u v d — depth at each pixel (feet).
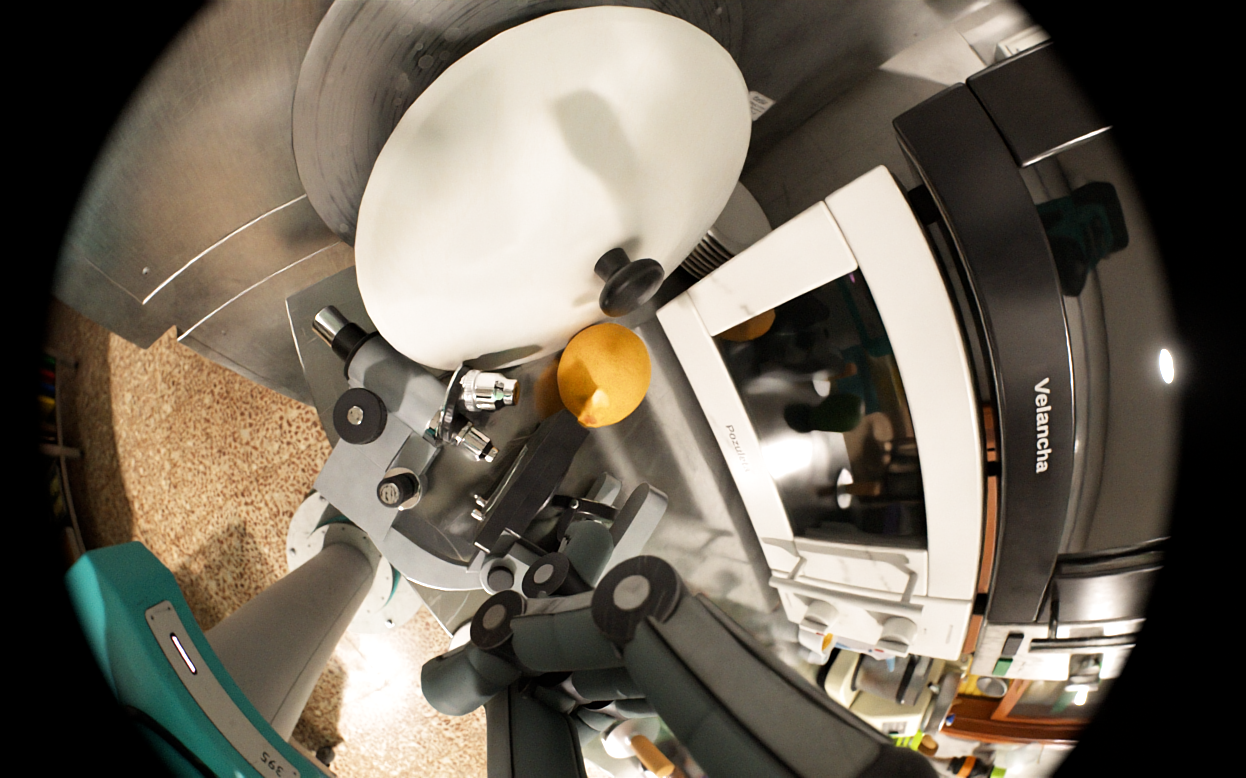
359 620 2.205
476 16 0.195
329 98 0.194
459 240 0.360
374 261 0.317
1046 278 0.167
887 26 0.358
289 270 0.644
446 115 0.217
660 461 1.054
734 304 0.807
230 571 1.637
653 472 1.035
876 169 0.378
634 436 1.025
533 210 0.375
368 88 0.218
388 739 1.971
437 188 0.283
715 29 0.335
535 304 0.572
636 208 0.479
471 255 0.391
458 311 0.480
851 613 0.845
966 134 0.174
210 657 0.238
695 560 1.056
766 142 1.310
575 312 0.695
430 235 0.331
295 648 0.763
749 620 1.136
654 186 0.452
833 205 0.486
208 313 0.466
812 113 1.072
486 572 0.577
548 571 0.266
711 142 0.432
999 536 0.399
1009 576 0.315
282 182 0.390
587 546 0.289
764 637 1.166
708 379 1.011
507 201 0.344
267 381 1.015
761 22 0.471
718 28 0.333
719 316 0.866
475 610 0.724
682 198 0.524
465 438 0.637
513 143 0.281
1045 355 0.209
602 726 0.188
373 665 2.228
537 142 0.293
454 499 0.759
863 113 0.922
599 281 0.623
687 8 0.274
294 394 1.306
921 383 0.487
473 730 2.481
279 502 2.148
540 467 0.568
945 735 1.272
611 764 0.762
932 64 0.436
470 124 0.238
